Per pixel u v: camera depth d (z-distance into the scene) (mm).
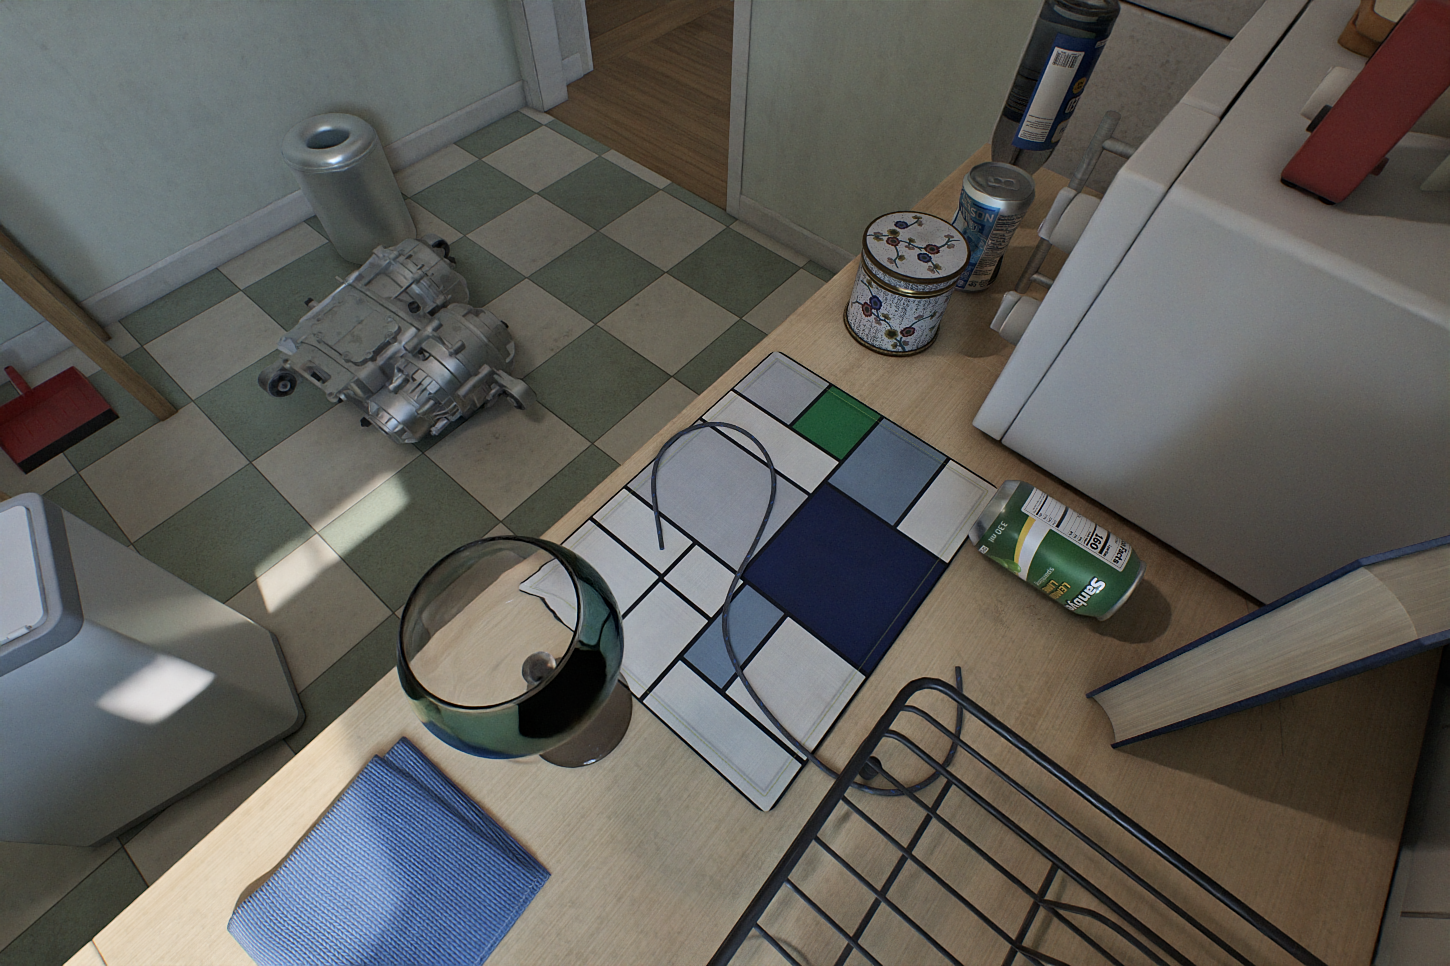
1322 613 297
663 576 508
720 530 531
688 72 2688
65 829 1066
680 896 398
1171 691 398
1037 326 471
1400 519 389
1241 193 357
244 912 374
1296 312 356
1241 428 419
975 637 492
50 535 849
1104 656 487
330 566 1478
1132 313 418
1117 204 382
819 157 1817
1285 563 461
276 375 1614
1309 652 306
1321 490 410
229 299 1916
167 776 1134
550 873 401
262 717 1181
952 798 432
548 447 1670
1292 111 409
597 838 413
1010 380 519
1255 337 378
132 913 382
